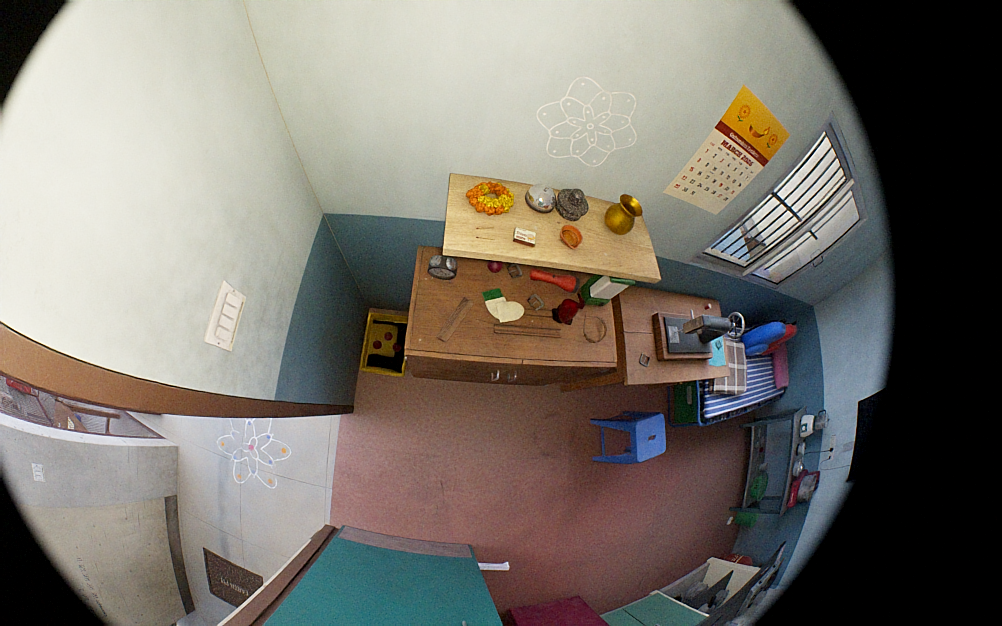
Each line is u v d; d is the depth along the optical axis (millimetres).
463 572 932
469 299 996
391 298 1669
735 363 1160
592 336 948
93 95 98
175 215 322
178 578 758
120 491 689
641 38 277
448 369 1162
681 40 233
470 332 950
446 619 553
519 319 970
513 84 462
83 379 152
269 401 666
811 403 670
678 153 487
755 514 785
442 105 536
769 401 1118
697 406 1208
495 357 927
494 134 593
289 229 726
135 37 108
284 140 602
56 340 115
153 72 177
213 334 441
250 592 954
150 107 204
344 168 741
